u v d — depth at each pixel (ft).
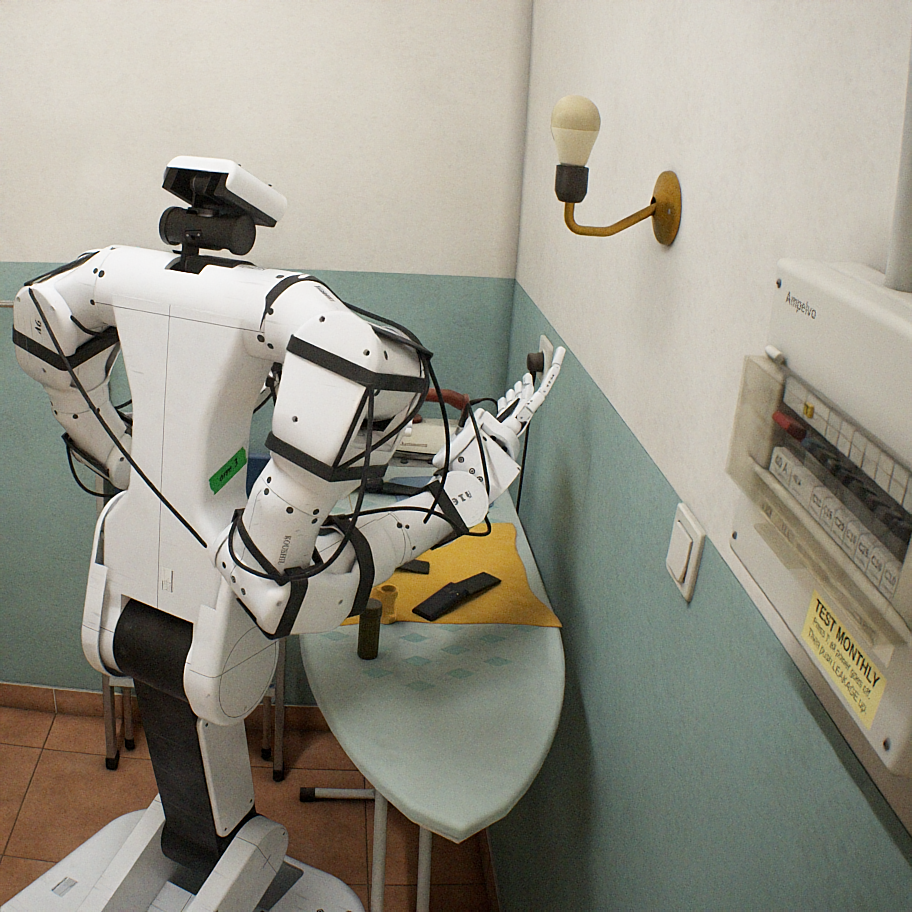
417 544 4.053
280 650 7.323
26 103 6.666
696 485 3.359
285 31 6.518
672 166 3.702
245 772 4.522
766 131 2.803
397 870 6.556
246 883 4.468
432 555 5.278
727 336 3.135
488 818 3.343
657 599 3.667
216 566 3.798
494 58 6.554
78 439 4.592
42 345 4.168
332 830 6.969
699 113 3.387
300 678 8.027
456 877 6.480
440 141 6.733
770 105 2.764
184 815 4.489
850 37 2.228
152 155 6.778
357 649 4.344
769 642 2.627
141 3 6.460
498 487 4.295
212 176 3.722
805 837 2.215
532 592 4.906
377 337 3.315
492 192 6.833
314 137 6.735
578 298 5.188
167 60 6.580
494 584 4.958
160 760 4.373
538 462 5.999
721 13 3.119
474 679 4.179
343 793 7.264
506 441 4.483
